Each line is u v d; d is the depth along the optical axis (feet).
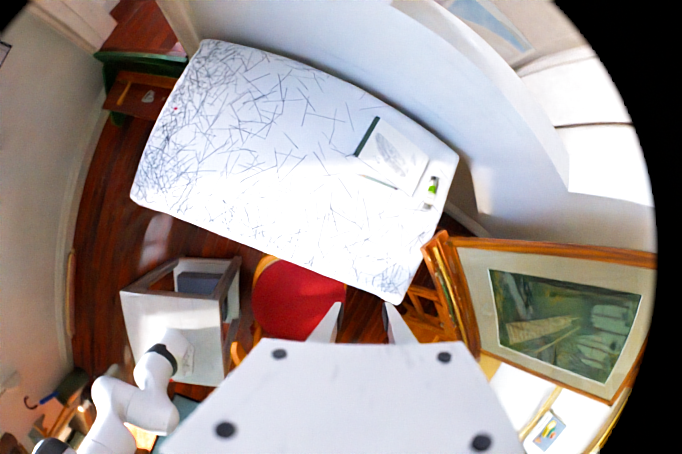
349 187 2.059
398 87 1.791
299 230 2.109
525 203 2.216
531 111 1.049
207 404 0.192
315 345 0.309
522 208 2.394
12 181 1.864
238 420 0.172
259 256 4.715
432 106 1.794
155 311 2.442
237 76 1.744
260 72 1.752
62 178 3.232
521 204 2.325
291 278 3.127
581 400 1.042
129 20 1.853
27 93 1.329
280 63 1.736
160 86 2.998
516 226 3.073
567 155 1.166
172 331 2.468
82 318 4.667
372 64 1.621
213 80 1.731
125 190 4.161
